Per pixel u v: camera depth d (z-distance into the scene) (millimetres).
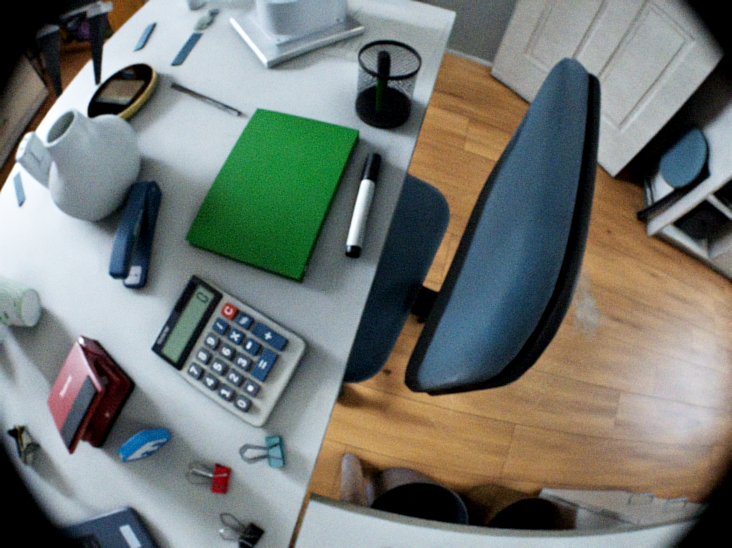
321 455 999
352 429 1033
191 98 495
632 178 1456
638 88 1023
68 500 281
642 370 1145
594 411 1086
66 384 289
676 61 802
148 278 397
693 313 1247
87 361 299
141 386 354
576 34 1069
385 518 336
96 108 458
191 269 406
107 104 461
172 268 404
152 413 346
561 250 228
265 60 506
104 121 362
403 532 326
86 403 268
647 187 1406
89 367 292
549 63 1277
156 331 378
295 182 432
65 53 1573
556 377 1123
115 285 390
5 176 1222
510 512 955
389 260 728
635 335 1191
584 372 1133
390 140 485
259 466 341
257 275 410
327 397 373
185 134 470
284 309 400
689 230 1240
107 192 367
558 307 225
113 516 278
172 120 478
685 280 1300
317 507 331
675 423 1071
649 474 998
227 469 330
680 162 1066
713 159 910
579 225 240
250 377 360
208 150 462
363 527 326
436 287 1198
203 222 407
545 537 325
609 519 597
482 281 307
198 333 368
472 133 1427
